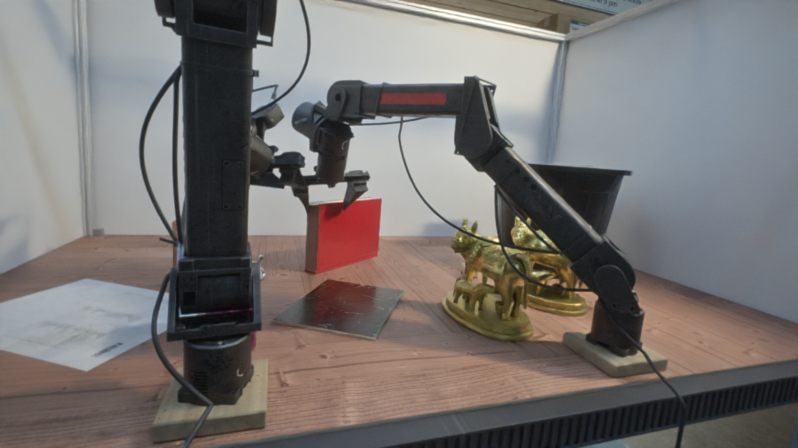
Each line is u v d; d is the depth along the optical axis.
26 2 0.737
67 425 0.343
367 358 0.493
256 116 0.625
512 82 1.303
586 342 0.543
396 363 0.486
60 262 0.771
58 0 0.844
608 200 0.871
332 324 0.573
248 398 0.370
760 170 0.791
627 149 1.091
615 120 1.132
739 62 0.832
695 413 0.487
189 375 0.354
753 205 0.802
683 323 0.689
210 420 0.341
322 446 0.345
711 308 0.780
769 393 0.526
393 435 0.364
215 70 0.303
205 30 0.287
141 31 0.966
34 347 0.462
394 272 0.866
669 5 0.984
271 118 0.651
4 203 0.691
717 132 0.870
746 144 0.816
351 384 0.435
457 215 1.319
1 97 0.676
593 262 0.515
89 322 0.533
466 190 1.314
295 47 1.080
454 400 0.420
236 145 0.327
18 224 0.730
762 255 0.785
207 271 0.348
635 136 1.068
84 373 0.420
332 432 0.363
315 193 1.161
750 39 0.814
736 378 0.516
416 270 0.894
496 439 0.390
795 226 0.736
